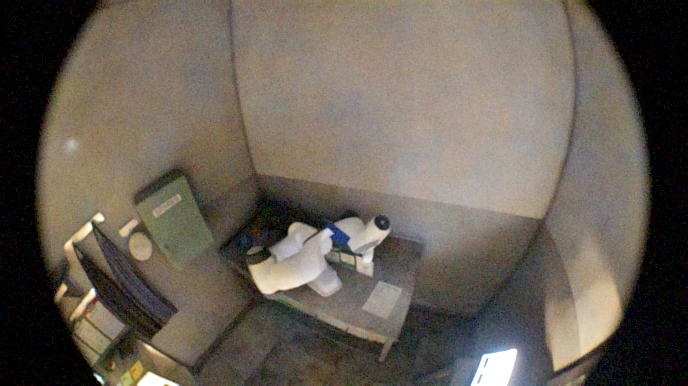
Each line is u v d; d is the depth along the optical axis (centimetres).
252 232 146.3
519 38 39.8
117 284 47.9
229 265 142.4
